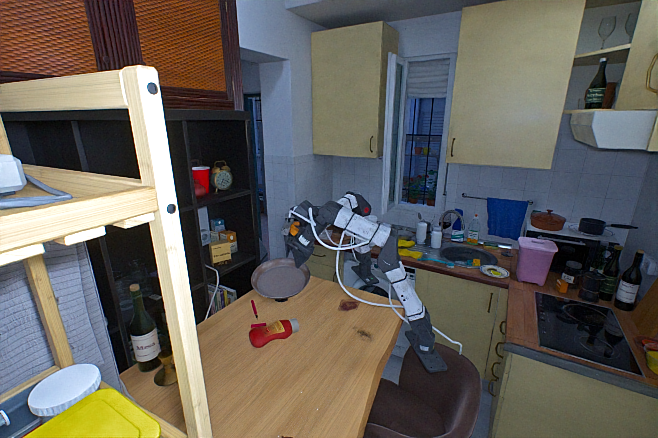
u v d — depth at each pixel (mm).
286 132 2405
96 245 1026
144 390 948
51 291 460
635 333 1423
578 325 1471
